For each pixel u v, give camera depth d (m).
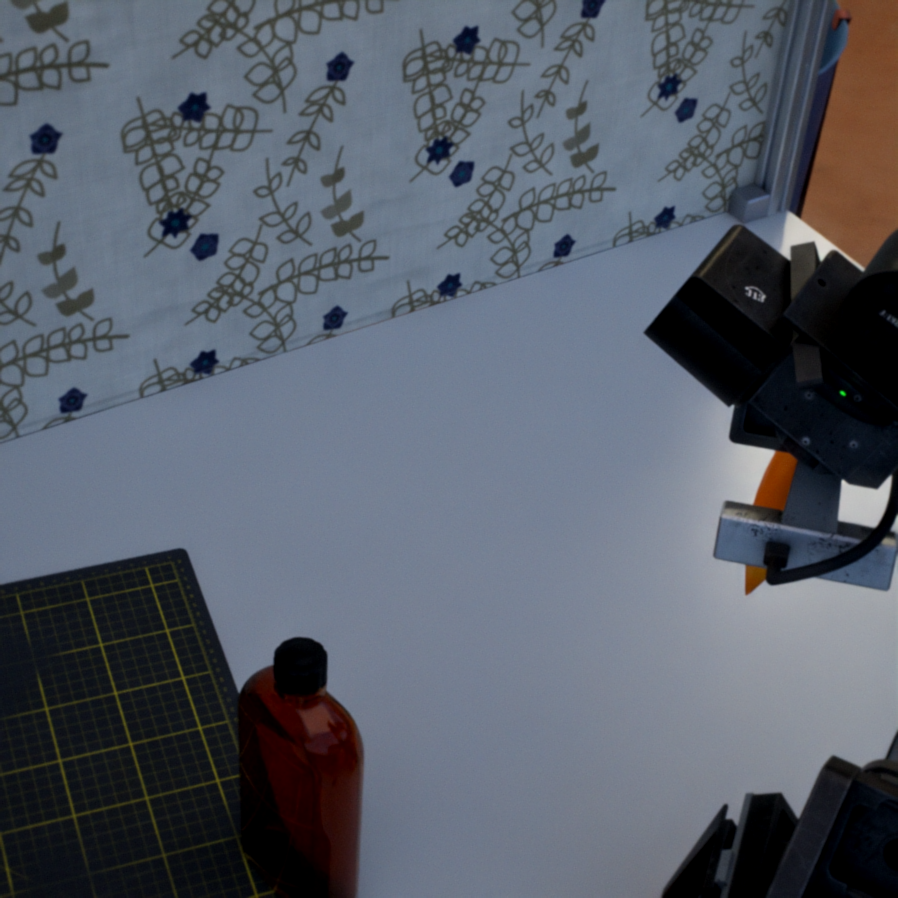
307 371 1.600
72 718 1.278
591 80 1.625
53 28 1.302
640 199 1.756
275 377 1.591
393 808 1.236
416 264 1.643
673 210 1.793
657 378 1.620
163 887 1.174
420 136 1.554
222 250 1.510
